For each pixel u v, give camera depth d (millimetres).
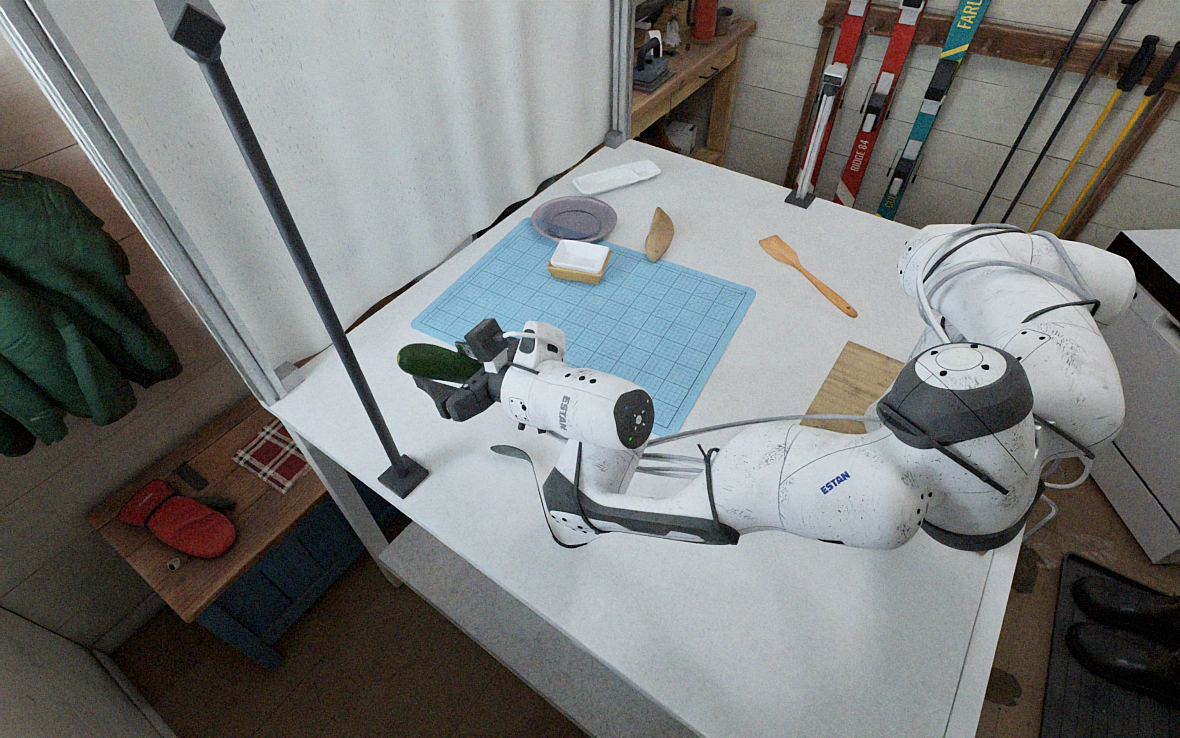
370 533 1489
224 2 801
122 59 743
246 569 1325
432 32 1096
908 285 771
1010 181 2280
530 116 1422
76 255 1102
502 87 1312
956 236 730
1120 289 684
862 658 778
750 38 2496
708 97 2766
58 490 1345
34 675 1172
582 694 1328
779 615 817
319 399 1095
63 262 1087
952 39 2035
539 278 1314
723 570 862
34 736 966
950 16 2038
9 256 1005
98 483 1415
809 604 826
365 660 1604
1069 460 1981
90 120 694
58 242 1071
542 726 1491
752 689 756
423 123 1163
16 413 1085
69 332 1095
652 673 771
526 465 990
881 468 523
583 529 726
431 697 1540
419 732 1487
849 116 2466
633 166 1600
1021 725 1471
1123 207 2130
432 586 1501
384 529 1762
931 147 2363
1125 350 1791
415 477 964
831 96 1299
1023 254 704
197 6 407
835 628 804
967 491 525
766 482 572
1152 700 1497
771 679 763
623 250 1376
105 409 1167
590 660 1376
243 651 1460
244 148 539
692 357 1143
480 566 874
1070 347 553
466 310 1248
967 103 2202
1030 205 2294
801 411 1054
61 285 1081
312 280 656
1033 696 1513
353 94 1014
